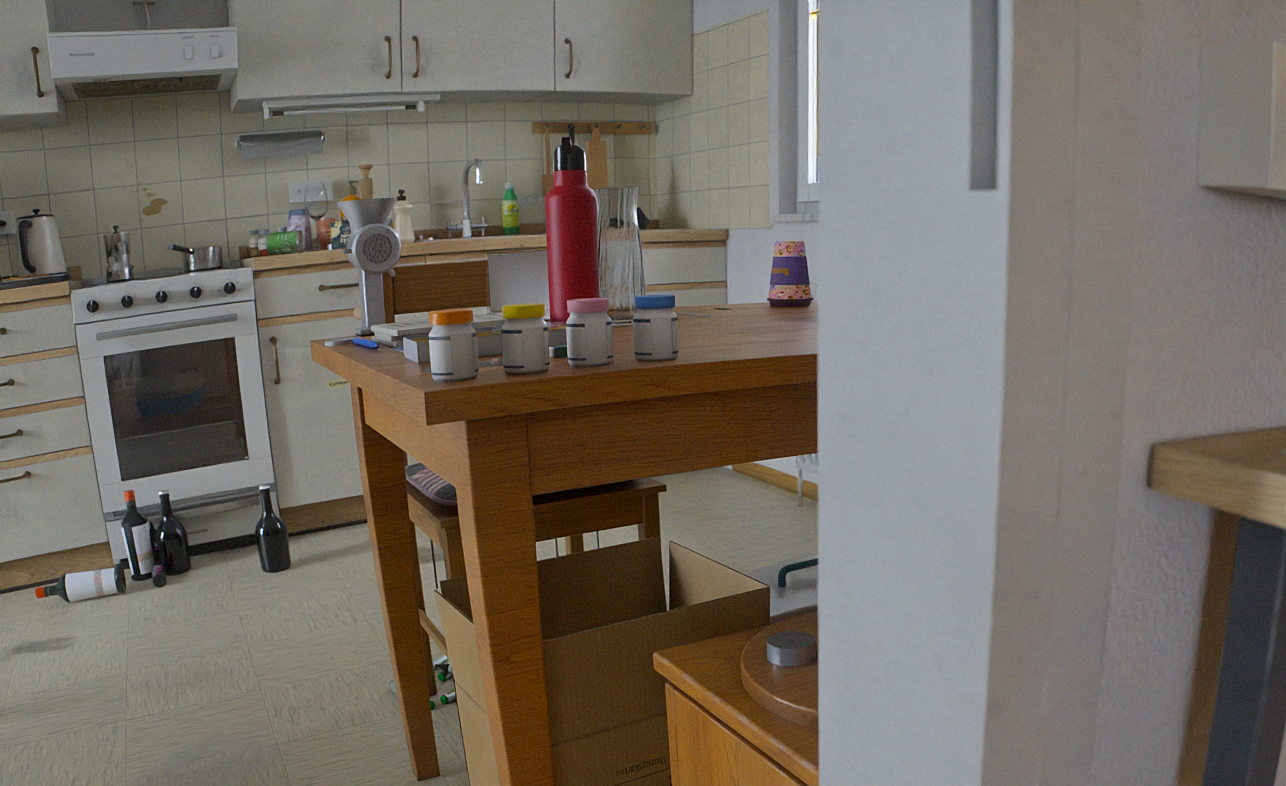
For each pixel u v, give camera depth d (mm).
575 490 1769
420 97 3197
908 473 518
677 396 1125
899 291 494
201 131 3018
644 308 1061
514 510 1048
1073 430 485
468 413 942
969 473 481
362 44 2968
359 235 1445
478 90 3250
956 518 495
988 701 506
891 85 465
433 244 3095
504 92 3341
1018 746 529
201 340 2768
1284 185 475
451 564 1634
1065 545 505
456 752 1848
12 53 2383
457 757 1830
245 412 2912
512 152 3685
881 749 589
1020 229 431
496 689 1099
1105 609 538
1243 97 466
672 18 3539
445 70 3155
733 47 3405
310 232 3184
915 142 461
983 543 483
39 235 2624
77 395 2609
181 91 2899
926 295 479
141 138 2909
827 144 515
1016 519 480
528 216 3805
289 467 3061
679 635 1308
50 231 2653
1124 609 567
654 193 4067
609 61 3467
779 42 3190
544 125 3679
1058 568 507
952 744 533
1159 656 599
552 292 1436
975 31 416
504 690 1104
